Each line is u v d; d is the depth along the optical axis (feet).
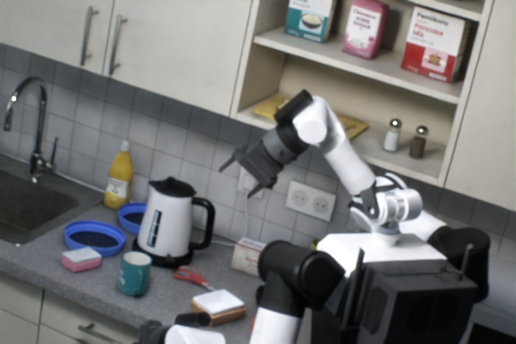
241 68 9.135
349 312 6.816
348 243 7.118
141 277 9.121
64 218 10.469
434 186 9.798
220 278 9.956
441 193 9.788
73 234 10.181
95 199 11.055
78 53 9.756
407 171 8.770
